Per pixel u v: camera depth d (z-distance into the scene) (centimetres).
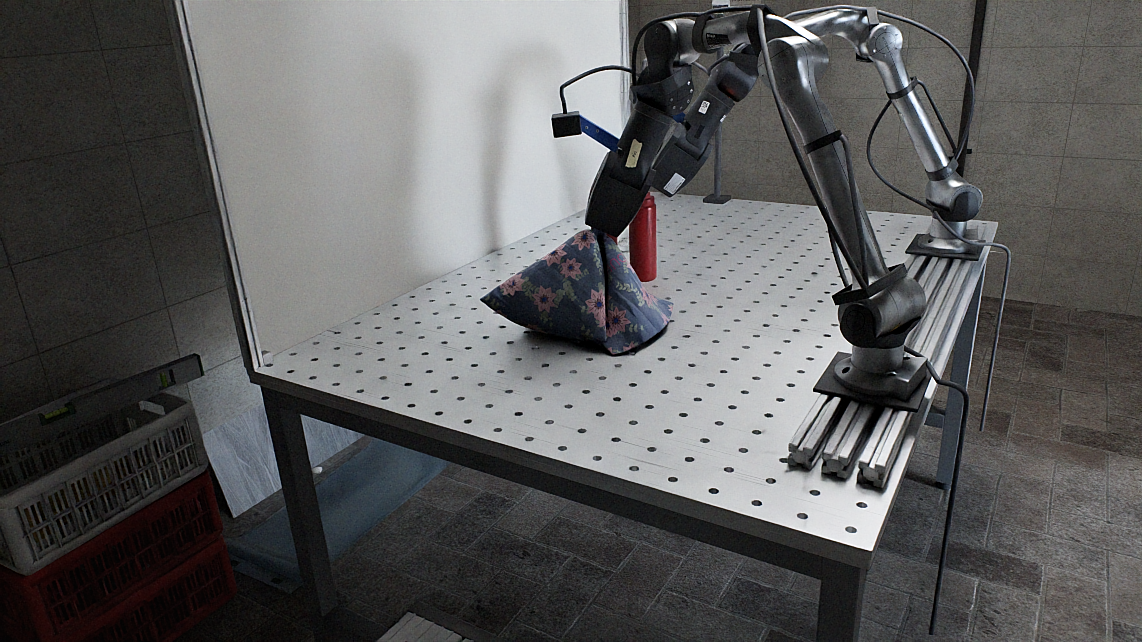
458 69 164.7
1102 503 203.8
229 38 119.4
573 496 103.2
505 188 185.2
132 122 182.3
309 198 136.9
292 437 135.4
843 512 88.1
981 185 324.8
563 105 129.9
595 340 130.0
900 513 204.0
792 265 166.2
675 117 151.8
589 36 206.4
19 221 165.6
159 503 165.3
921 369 106.8
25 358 170.9
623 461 99.8
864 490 91.7
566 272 131.2
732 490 92.9
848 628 87.9
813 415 102.1
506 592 183.8
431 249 166.2
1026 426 240.1
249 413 222.3
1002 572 182.1
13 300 167.0
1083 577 179.4
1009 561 185.4
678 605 177.3
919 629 167.4
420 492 223.0
